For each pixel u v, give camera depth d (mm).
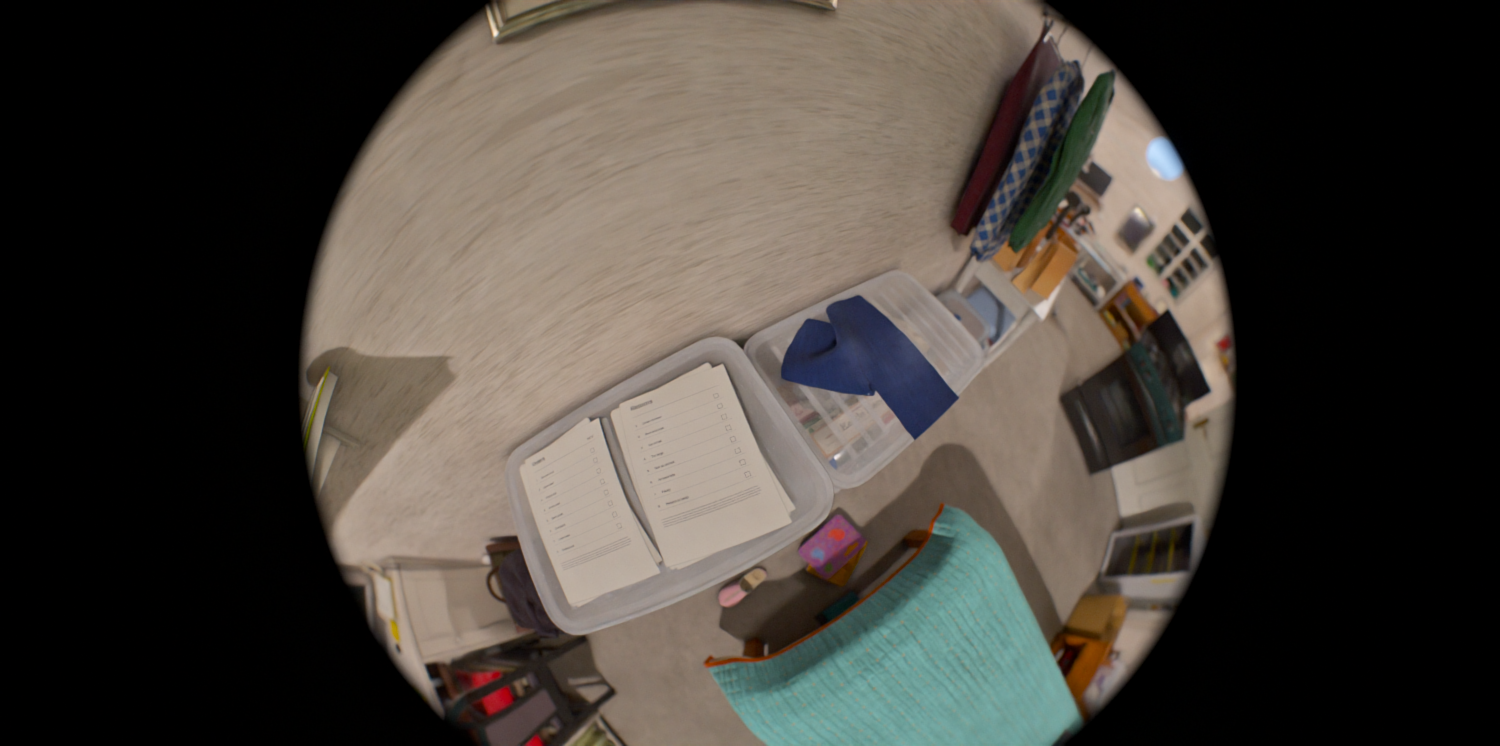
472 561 631
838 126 302
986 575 562
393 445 180
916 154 410
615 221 274
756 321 626
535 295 272
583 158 187
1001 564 578
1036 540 1020
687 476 423
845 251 588
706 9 101
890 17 135
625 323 415
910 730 311
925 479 1267
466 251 163
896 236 641
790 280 573
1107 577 657
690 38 127
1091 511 1019
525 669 391
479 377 278
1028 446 1316
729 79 188
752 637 918
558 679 635
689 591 1018
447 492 342
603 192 234
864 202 478
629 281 359
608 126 174
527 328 295
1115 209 1261
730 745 564
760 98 224
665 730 584
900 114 309
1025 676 314
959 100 297
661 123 203
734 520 394
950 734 264
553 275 271
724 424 465
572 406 474
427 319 164
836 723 367
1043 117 209
